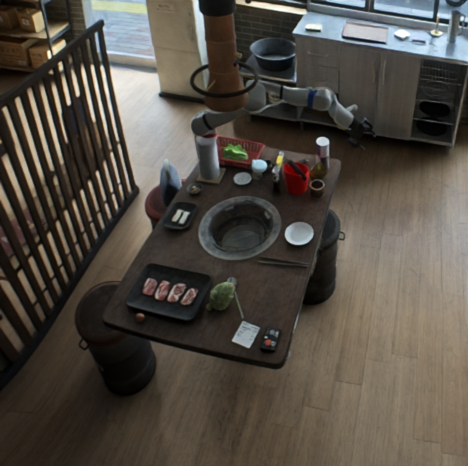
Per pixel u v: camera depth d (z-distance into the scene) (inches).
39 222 88.34
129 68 184.22
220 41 64.20
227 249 80.60
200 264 77.60
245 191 92.61
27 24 162.27
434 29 155.54
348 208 134.85
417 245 126.41
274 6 162.72
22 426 78.53
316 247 83.20
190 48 159.14
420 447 86.29
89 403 82.92
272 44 163.19
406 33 148.53
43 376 85.23
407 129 155.79
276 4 164.45
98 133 113.80
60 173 94.54
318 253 85.90
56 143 142.92
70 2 170.60
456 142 168.07
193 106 167.78
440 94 153.33
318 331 103.20
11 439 77.21
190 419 85.01
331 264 104.76
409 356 100.83
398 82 147.13
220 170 96.03
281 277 77.31
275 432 85.58
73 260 102.74
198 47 158.57
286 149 153.80
